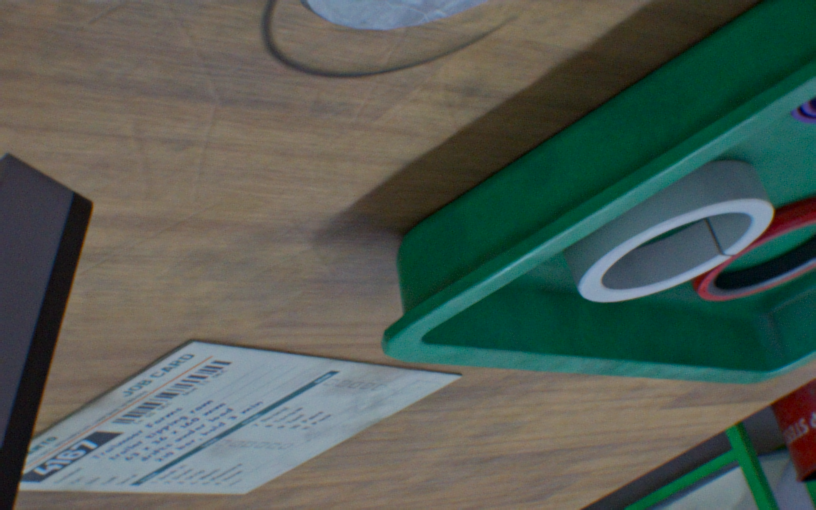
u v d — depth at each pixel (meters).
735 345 0.606
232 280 0.435
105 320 0.430
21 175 0.109
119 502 0.589
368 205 0.421
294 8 0.320
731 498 4.354
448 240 0.429
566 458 0.778
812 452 4.103
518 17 0.355
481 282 0.411
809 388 4.123
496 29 0.357
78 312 0.419
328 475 0.654
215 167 0.371
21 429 0.092
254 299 0.453
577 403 0.687
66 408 0.480
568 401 0.678
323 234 0.428
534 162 0.417
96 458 0.529
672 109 0.394
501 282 0.415
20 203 0.107
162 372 0.477
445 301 0.417
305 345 0.502
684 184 0.460
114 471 0.549
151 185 0.368
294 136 0.370
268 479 0.624
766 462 4.390
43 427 0.489
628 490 4.931
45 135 0.331
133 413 0.501
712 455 4.731
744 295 0.609
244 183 0.384
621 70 0.398
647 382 0.697
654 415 0.760
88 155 0.345
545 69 0.383
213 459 0.575
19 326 0.098
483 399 0.629
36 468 0.518
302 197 0.402
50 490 0.544
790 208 0.526
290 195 0.399
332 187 0.403
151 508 0.610
